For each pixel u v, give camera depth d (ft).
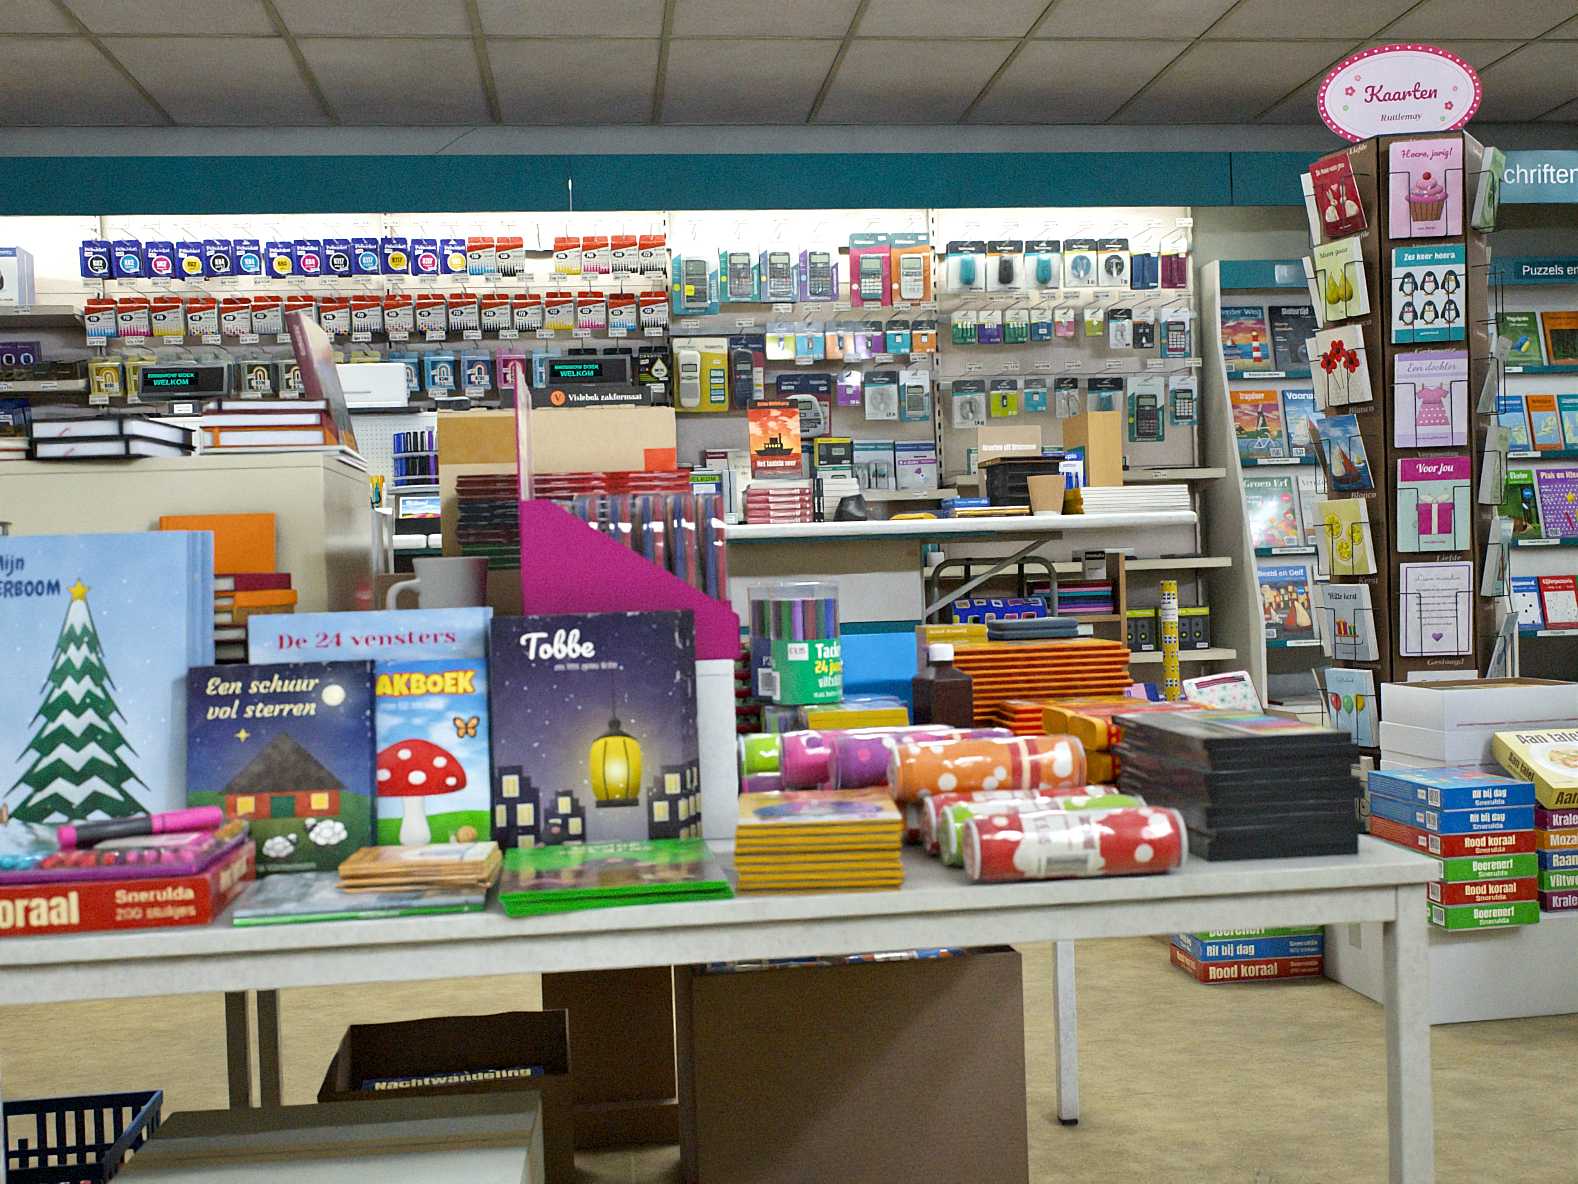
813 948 4.508
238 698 5.079
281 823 5.024
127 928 4.284
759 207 18.627
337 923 4.338
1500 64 18.767
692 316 19.932
